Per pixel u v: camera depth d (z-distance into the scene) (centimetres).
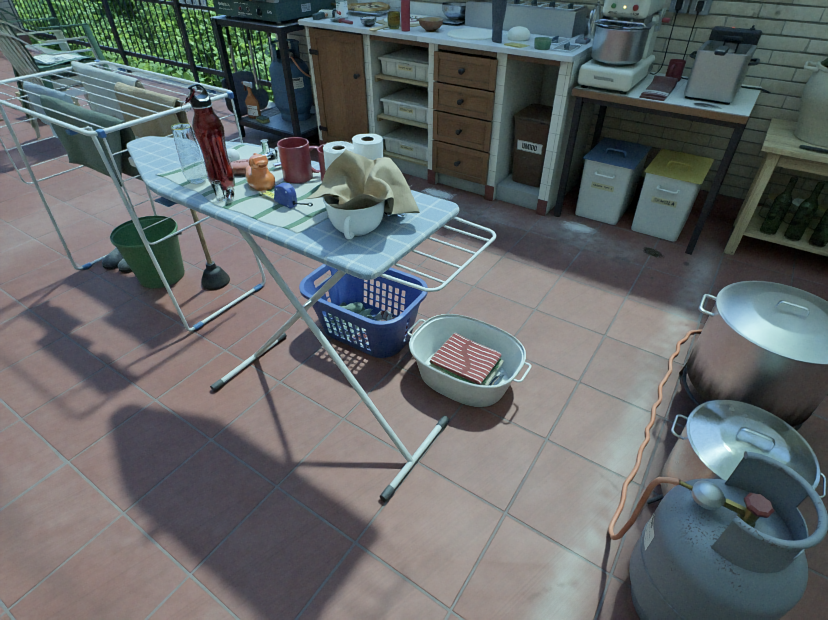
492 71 269.6
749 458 105.1
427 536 147.1
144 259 229.9
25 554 142.9
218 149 123.2
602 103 252.5
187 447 171.4
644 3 227.9
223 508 153.9
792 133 243.1
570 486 159.9
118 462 166.7
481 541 145.9
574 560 141.7
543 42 249.4
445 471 164.2
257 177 127.0
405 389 192.3
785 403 150.4
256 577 138.0
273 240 112.1
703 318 225.9
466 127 297.4
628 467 165.4
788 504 104.6
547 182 288.5
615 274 253.2
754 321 150.4
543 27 280.1
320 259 105.9
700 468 132.0
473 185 323.2
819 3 229.6
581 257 265.6
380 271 102.1
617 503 155.3
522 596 134.2
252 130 418.8
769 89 256.3
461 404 186.6
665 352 208.5
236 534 147.5
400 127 360.7
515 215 302.2
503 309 230.9
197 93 503.5
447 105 296.7
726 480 115.3
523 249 271.9
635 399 188.4
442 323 204.1
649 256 266.7
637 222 283.1
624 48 236.5
